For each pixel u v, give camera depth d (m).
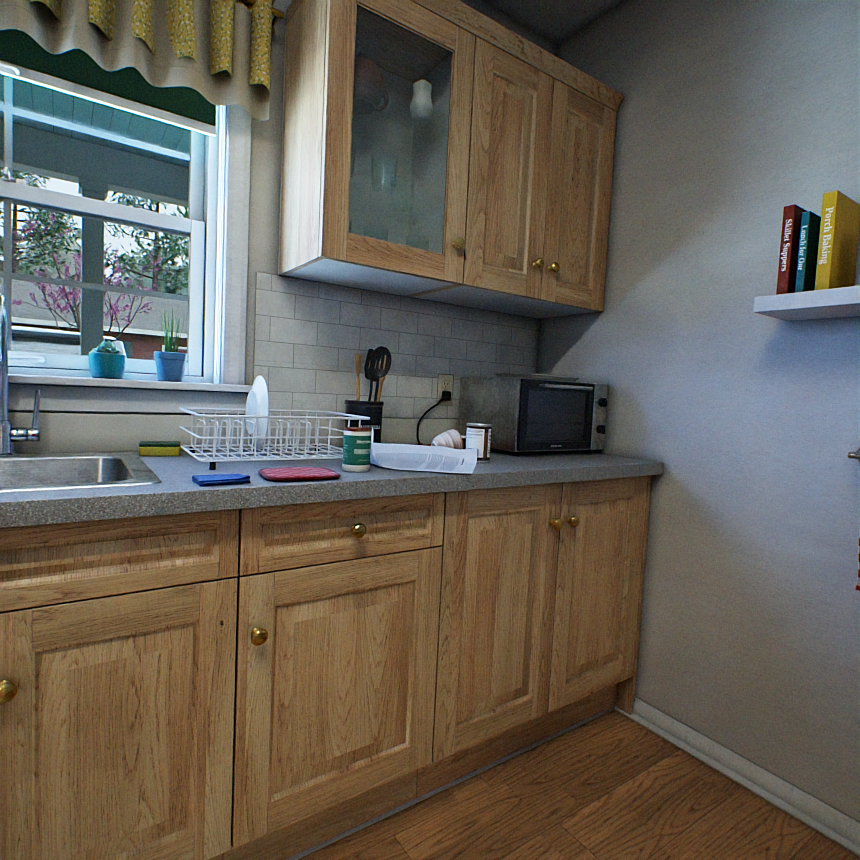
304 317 1.696
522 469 1.471
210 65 1.430
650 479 1.846
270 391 1.654
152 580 0.980
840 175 1.410
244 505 1.024
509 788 1.525
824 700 1.435
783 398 1.518
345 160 1.388
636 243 1.907
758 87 1.576
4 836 0.883
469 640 1.437
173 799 1.034
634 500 1.803
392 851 1.298
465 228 1.629
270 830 1.151
